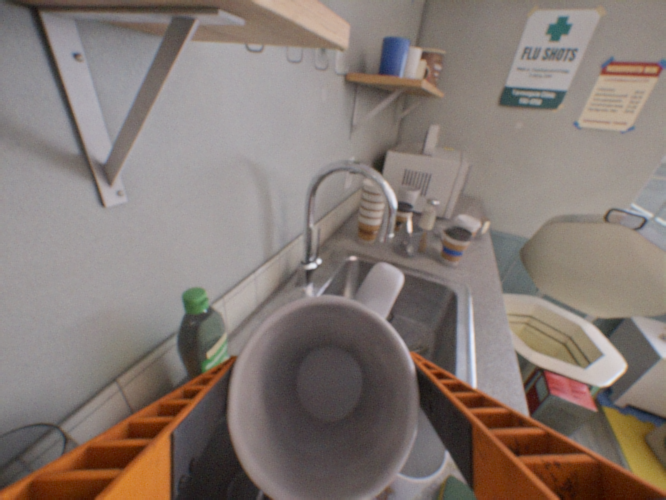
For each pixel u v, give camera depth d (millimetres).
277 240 682
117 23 251
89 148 270
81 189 277
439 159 1181
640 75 1231
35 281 264
